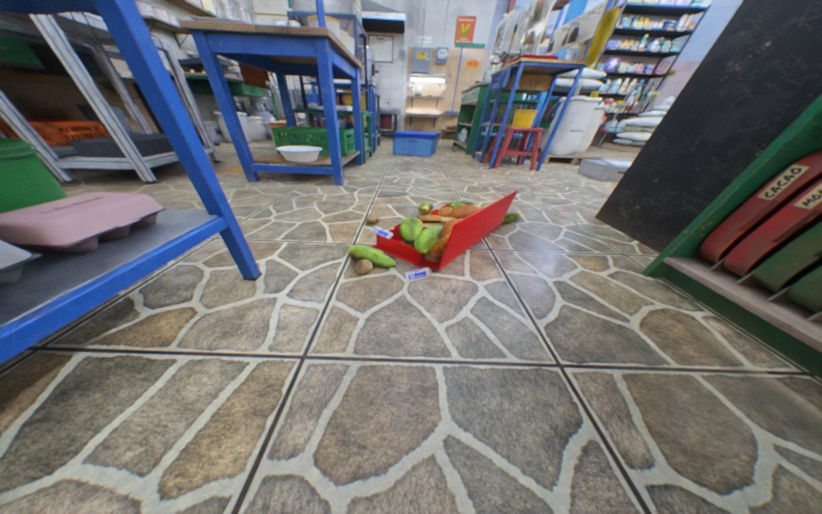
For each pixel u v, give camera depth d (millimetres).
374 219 945
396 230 807
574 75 2509
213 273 634
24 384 369
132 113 1619
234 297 557
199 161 420
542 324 524
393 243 742
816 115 430
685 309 587
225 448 310
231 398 363
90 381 377
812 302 446
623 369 435
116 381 378
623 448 328
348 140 1712
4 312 243
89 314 495
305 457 305
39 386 367
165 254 372
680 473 307
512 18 2572
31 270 305
